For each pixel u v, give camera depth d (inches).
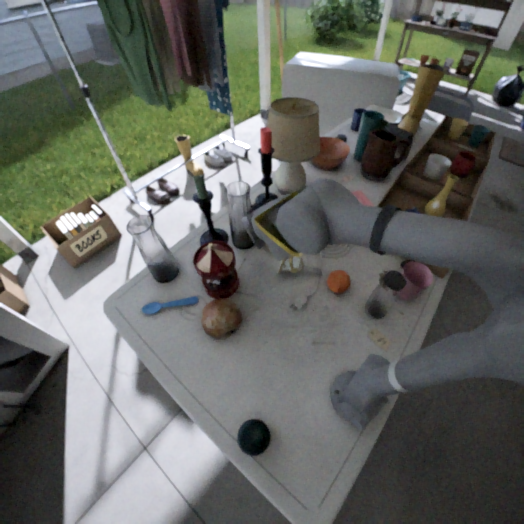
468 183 40.17
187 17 55.54
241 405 21.09
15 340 36.48
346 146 41.99
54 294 60.74
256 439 17.47
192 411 20.74
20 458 39.28
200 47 60.39
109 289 61.77
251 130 112.19
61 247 60.07
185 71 67.96
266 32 92.15
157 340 24.62
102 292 61.22
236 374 22.71
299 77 67.80
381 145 35.57
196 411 20.75
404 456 40.30
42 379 47.58
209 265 23.95
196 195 27.24
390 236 8.39
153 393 47.19
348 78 63.86
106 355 51.56
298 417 20.47
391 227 8.36
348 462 18.35
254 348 24.21
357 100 67.29
